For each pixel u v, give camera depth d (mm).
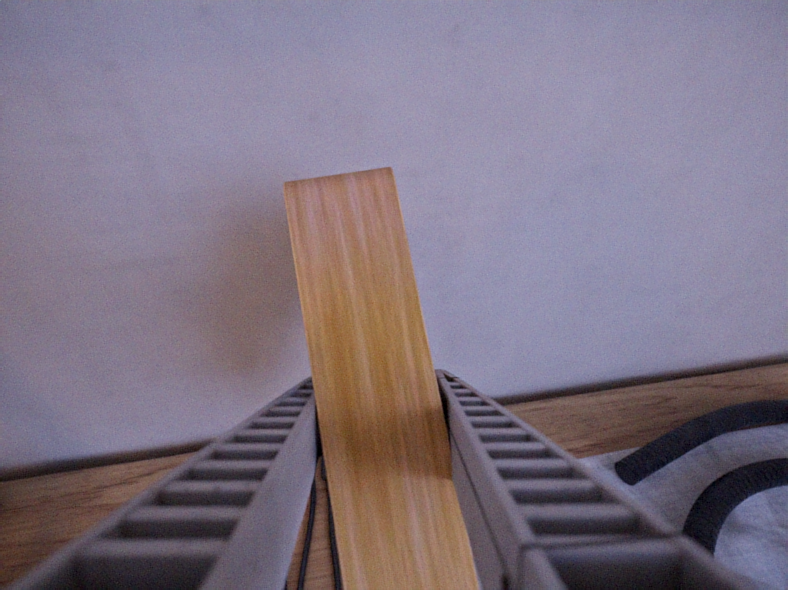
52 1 171
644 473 280
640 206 273
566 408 342
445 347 323
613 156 249
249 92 201
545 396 379
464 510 108
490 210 258
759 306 349
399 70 205
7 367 274
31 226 223
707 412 333
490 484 83
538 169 247
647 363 372
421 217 254
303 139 217
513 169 245
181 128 206
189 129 207
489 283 292
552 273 295
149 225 232
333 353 132
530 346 336
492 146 235
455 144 231
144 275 250
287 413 125
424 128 223
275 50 193
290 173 227
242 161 219
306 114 211
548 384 369
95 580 62
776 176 275
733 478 271
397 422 130
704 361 383
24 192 213
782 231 304
